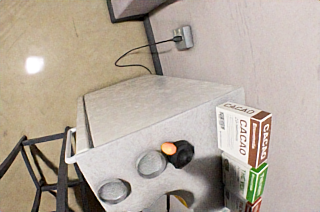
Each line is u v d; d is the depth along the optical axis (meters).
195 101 0.487
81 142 0.408
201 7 0.630
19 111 0.932
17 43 0.836
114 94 0.841
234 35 0.548
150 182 0.435
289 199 0.497
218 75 0.711
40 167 1.058
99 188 0.362
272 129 0.529
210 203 0.567
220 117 0.461
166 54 1.052
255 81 0.542
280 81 0.443
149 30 1.129
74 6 0.940
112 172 0.386
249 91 0.584
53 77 0.998
